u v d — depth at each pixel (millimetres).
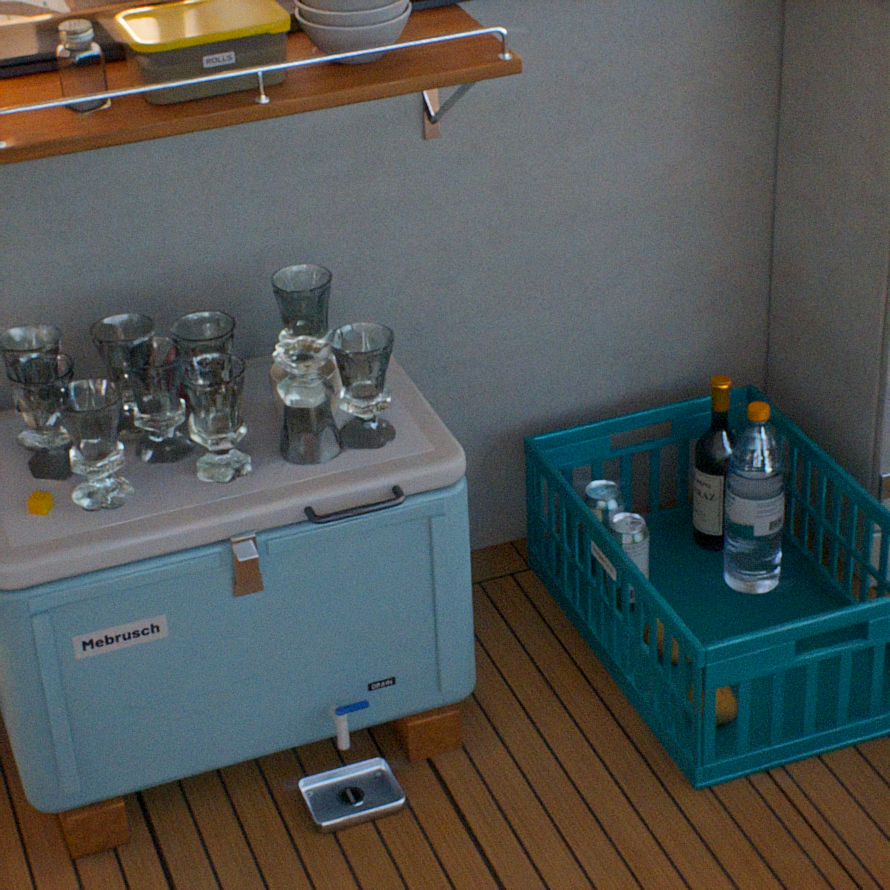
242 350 2933
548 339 3118
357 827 2710
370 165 2864
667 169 3047
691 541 3239
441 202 2934
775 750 2758
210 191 2795
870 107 2808
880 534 3083
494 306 3053
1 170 2674
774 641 2658
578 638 3049
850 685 2907
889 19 2714
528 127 2926
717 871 2610
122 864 2672
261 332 2930
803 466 3094
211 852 2682
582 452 3144
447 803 2743
